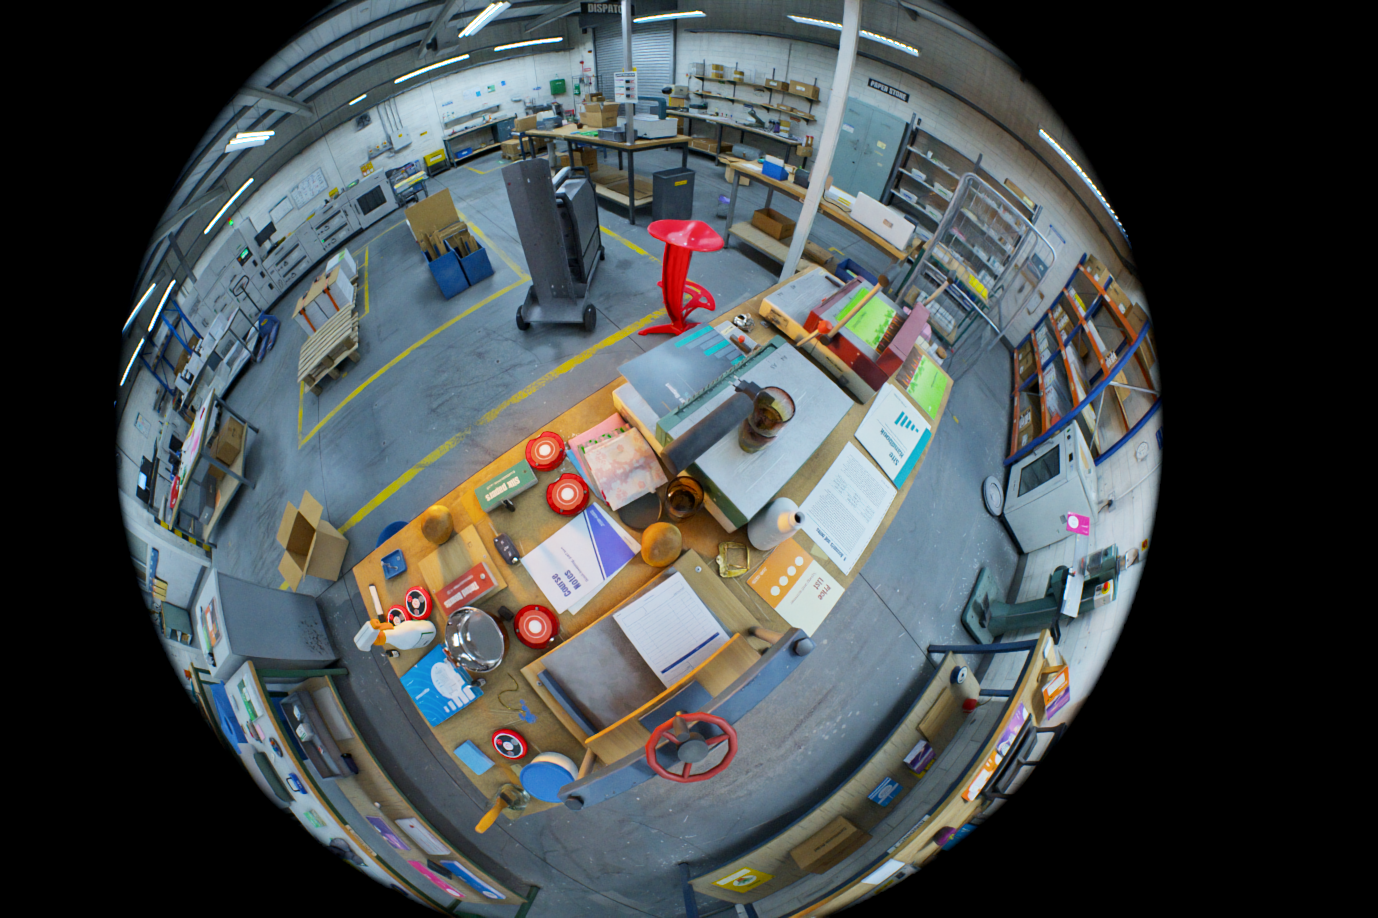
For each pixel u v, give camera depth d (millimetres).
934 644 1032
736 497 555
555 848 557
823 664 1117
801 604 578
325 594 1204
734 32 2062
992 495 1413
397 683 1025
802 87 2237
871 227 1426
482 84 3945
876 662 1068
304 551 1202
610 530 672
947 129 1254
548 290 2034
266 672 396
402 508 1524
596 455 742
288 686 736
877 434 765
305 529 1229
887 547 1371
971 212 1696
